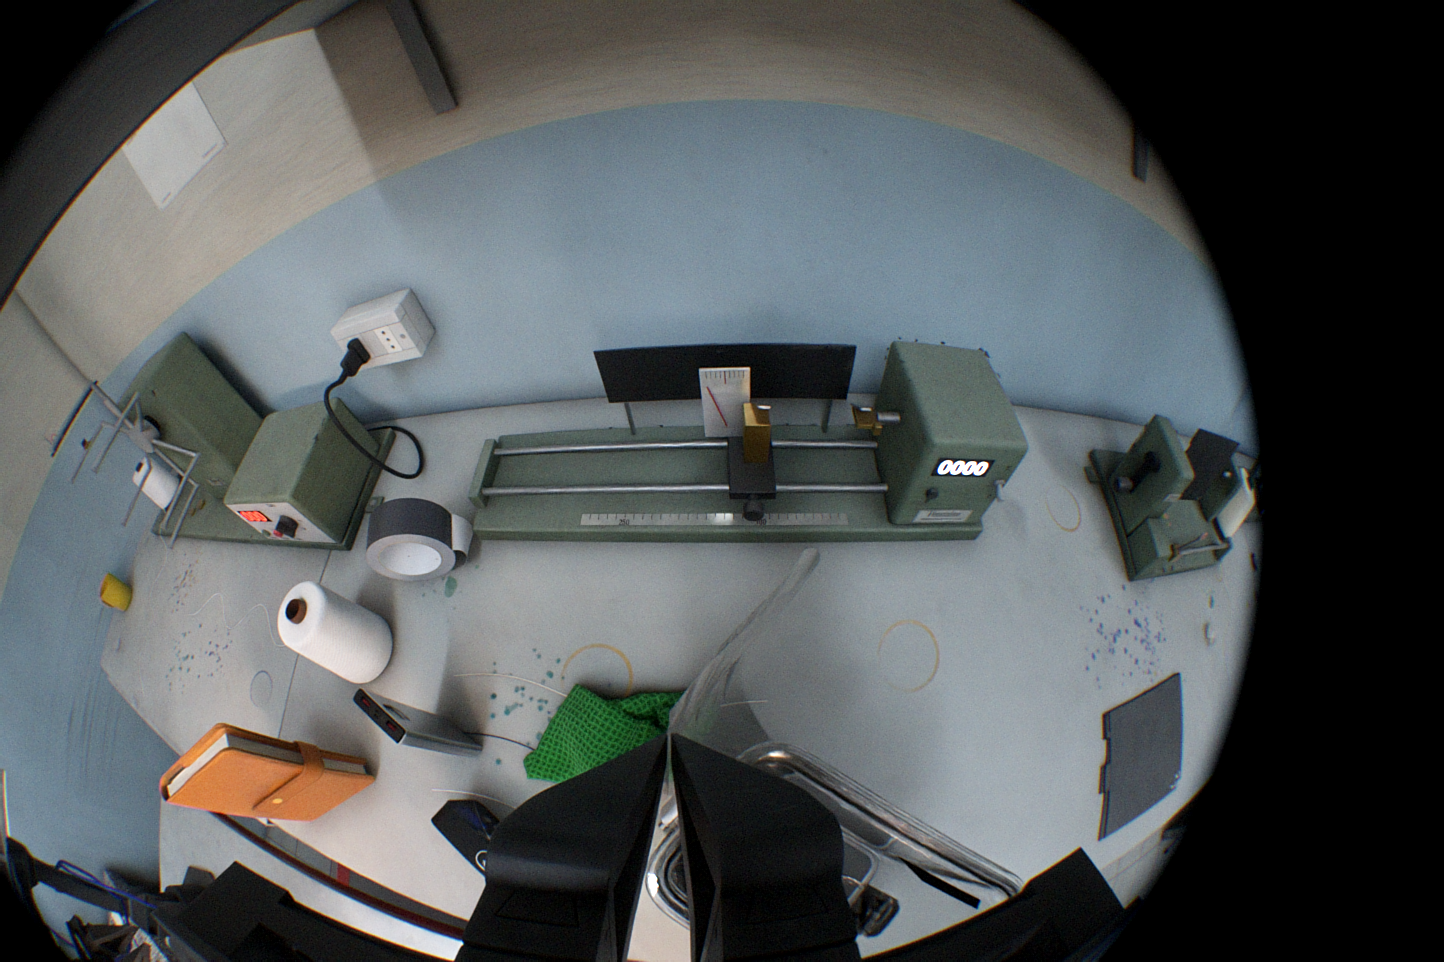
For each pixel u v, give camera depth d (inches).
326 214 16.98
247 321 23.25
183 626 27.18
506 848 2.28
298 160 14.00
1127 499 11.67
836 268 16.58
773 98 10.70
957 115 7.95
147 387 19.15
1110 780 7.27
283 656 23.08
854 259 15.87
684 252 17.90
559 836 2.35
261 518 23.75
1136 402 13.27
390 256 19.47
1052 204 8.45
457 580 22.72
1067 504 15.02
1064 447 16.42
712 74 10.45
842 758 14.16
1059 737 10.28
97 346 24.10
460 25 9.23
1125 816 5.45
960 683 13.78
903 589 16.67
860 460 19.12
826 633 16.90
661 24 8.93
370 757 18.81
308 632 16.85
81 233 13.14
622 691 18.04
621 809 2.78
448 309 22.42
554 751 16.88
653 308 20.93
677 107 12.00
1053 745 10.27
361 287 21.22
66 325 20.83
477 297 21.60
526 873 2.17
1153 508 9.32
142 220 14.49
